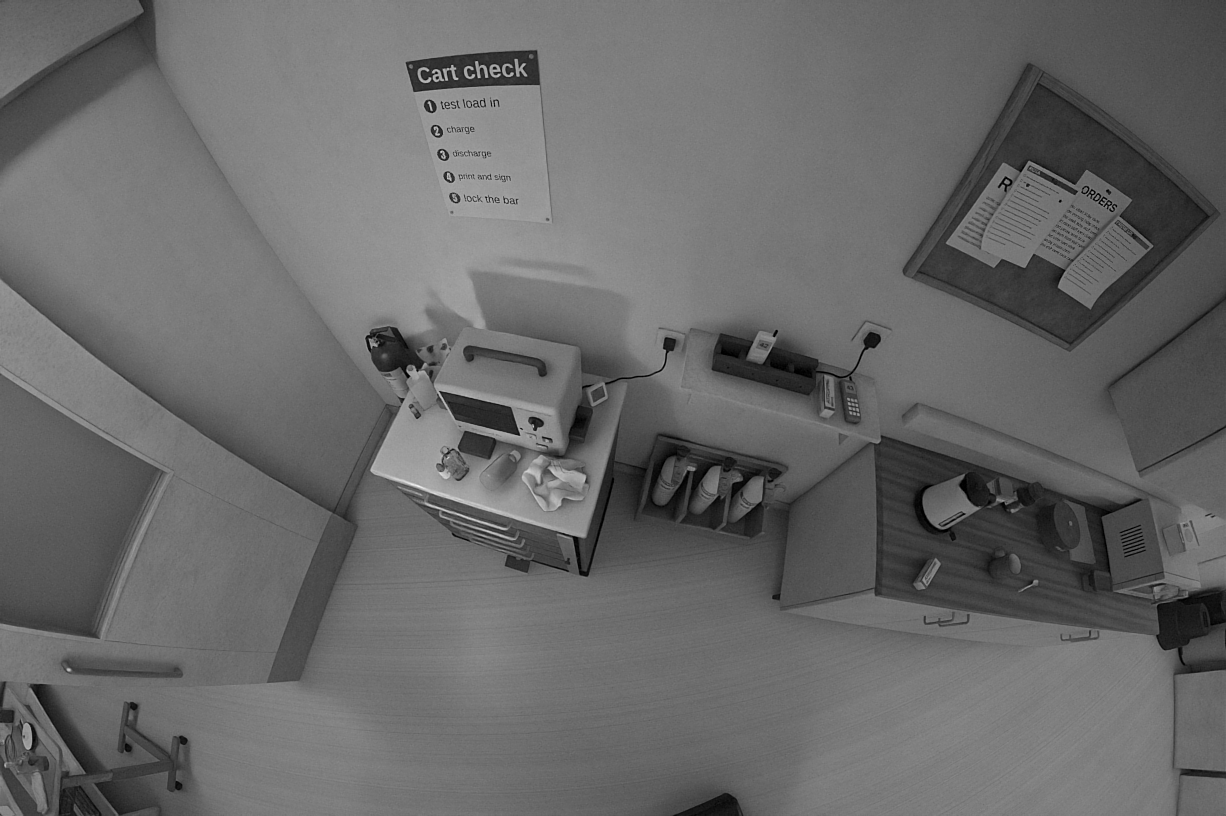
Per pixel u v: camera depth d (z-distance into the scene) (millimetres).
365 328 1625
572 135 716
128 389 769
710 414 1488
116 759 1333
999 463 1105
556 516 1088
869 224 666
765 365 1002
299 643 1686
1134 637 1311
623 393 1253
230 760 1463
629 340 1262
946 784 1263
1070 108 273
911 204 586
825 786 1387
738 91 544
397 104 706
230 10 470
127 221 695
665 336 1182
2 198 345
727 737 1560
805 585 1535
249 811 1340
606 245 959
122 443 773
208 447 1090
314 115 742
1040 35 227
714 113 595
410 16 521
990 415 945
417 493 1240
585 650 1790
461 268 1166
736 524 2000
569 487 1123
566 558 1435
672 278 992
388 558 2014
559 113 676
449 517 1309
